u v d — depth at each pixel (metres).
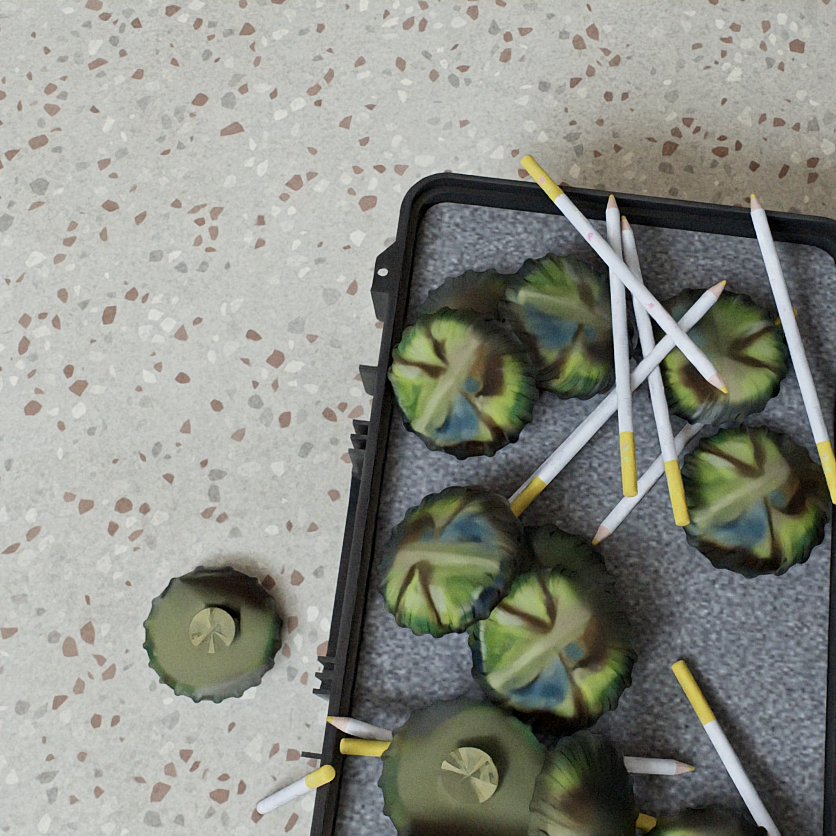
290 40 0.964
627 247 0.746
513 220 0.780
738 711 0.693
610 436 0.739
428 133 0.942
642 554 0.719
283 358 0.887
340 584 0.786
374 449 0.712
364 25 0.969
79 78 0.952
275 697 0.818
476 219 0.780
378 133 0.941
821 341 0.759
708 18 0.974
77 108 0.944
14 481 0.859
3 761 0.804
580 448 0.712
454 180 0.766
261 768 0.805
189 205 0.922
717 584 0.714
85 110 0.944
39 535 0.848
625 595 0.712
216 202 0.923
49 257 0.908
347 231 0.917
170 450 0.866
